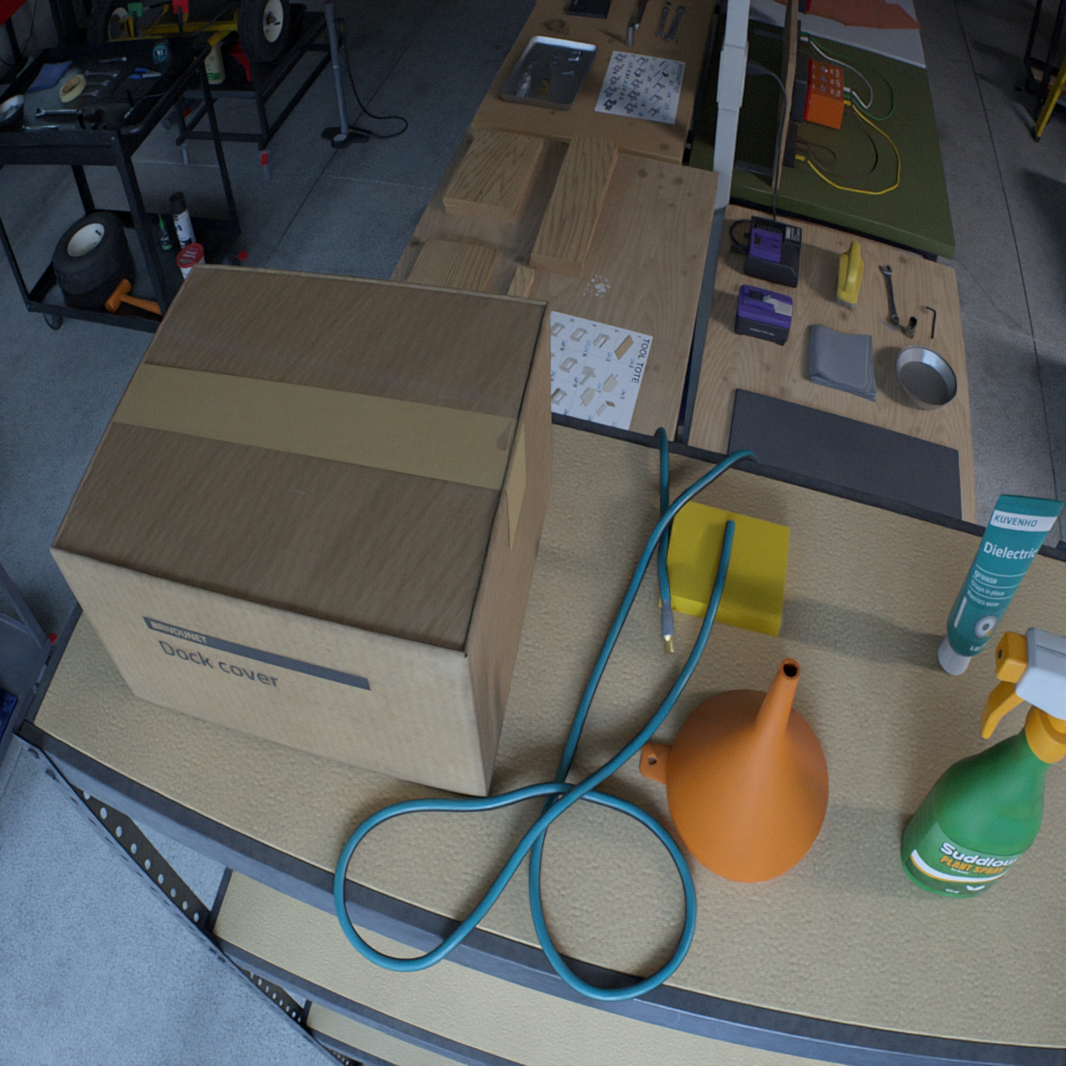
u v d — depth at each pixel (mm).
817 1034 506
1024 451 2738
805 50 2552
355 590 495
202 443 555
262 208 3480
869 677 639
